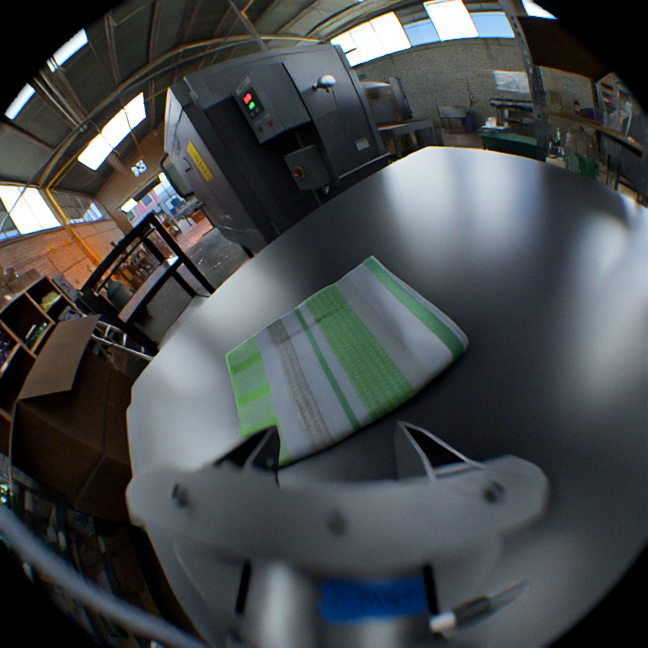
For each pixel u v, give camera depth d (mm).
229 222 1110
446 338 174
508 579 50
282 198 823
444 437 151
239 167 652
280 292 350
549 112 211
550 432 108
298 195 857
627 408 62
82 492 491
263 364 251
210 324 380
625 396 68
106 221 5691
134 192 7010
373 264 259
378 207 417
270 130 535
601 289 131
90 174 3840
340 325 241
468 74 2378
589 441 79
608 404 81
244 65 393
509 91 2007
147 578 464
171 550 140
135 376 1996
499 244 242
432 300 234
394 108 2344
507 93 2108
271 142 664
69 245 2614
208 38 1742
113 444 681
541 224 230
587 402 98
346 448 177
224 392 267
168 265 1333
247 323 335
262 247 989
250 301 370
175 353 376
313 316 263
